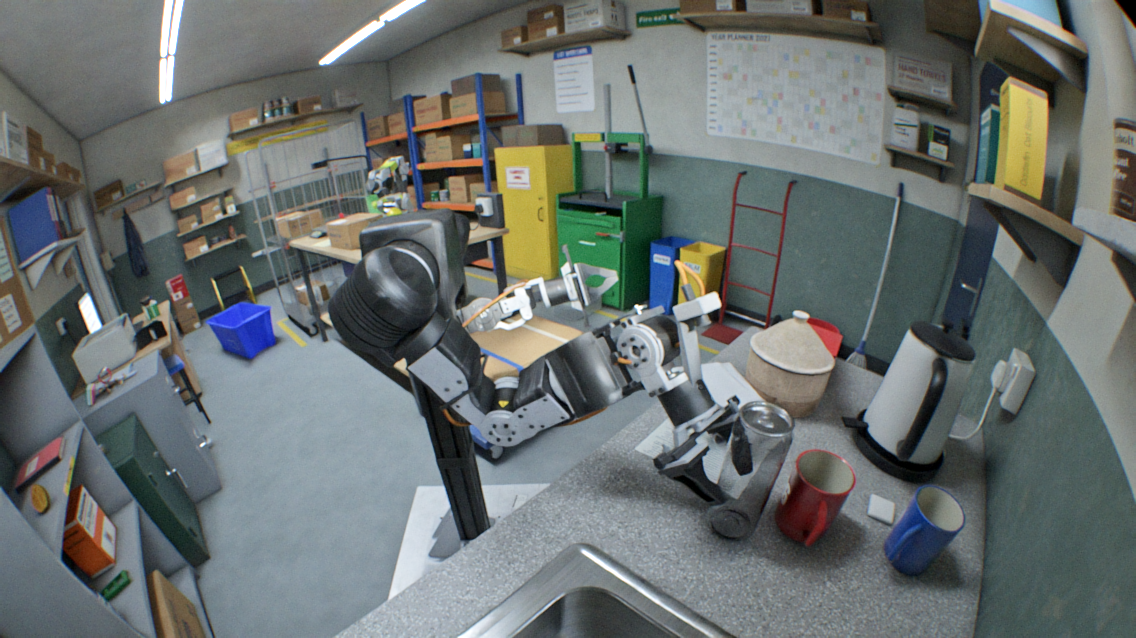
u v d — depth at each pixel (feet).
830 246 7.483
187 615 3.589
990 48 0.800
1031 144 0.792
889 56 4.213
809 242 7.793
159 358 5.406
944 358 1.415
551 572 1.552
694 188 9.072
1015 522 1.098
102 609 1.908
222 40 5.850
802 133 6.554
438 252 1.751
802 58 5.507
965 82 3.367
